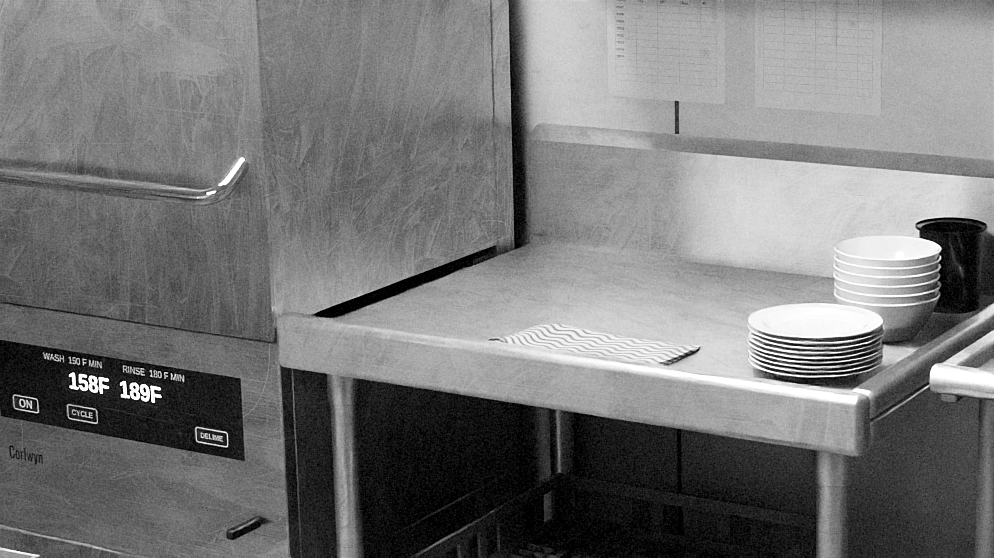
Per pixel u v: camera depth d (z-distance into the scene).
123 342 3.575
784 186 3.674
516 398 3.162
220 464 3.521
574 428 4.044
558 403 3.126
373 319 3.481
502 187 3.890
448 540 3.610
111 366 3.598
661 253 3.820
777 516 3.695
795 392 2.931
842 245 3.327
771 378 3.120
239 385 3.465
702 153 3.741
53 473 3.719
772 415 2.953
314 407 3.501
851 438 2.899
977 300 3.437
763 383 2.960
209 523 3.559
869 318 3.131
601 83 3.866
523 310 3.510
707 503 3.758
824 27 3.626
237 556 3.543
